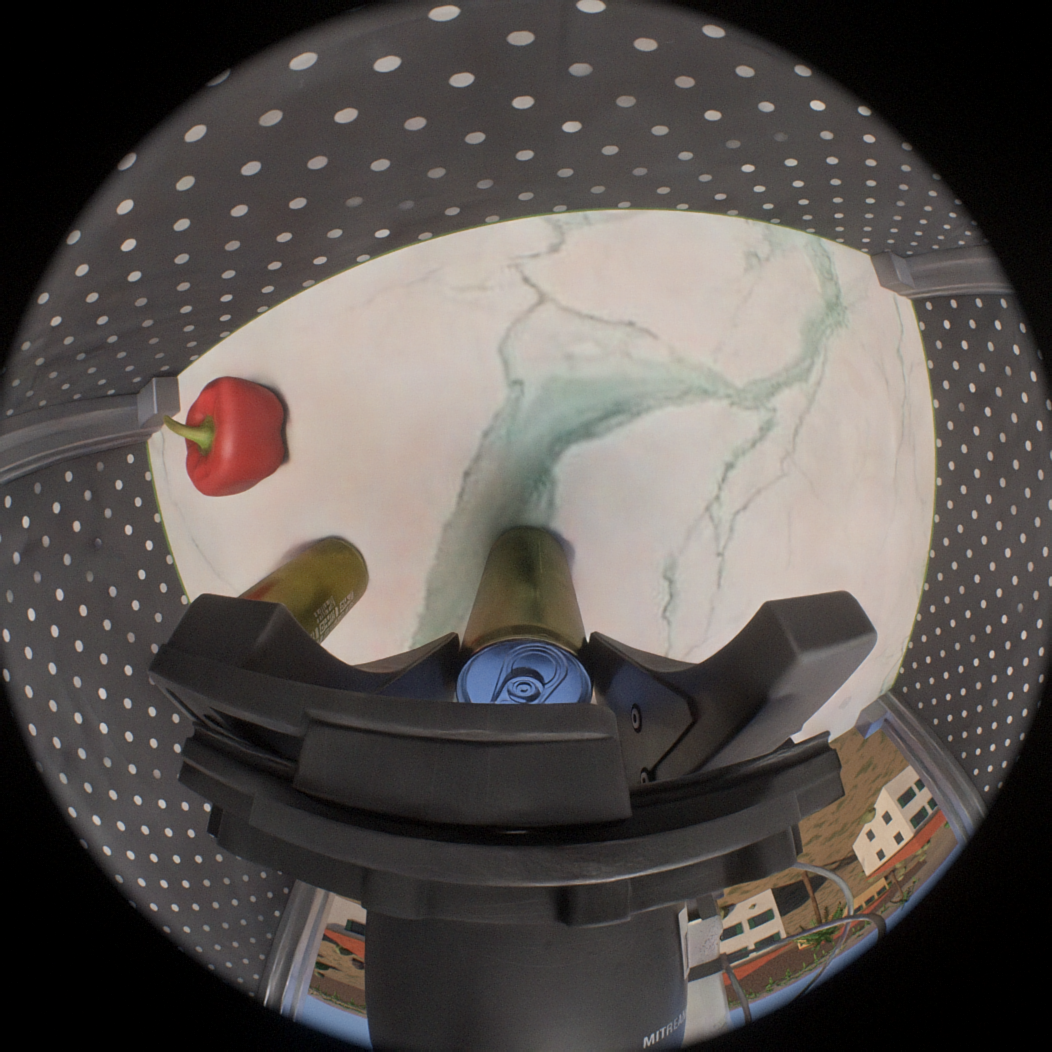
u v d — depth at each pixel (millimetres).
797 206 135
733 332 209
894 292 174
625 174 140
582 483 241
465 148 105
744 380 218
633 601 263
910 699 255
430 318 213
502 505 246
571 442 234
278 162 67
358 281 204
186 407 224
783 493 239
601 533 250
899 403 209
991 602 123
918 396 204
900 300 175
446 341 218
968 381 127
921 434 215
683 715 60
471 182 138
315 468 240
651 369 220
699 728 55
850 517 242
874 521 242
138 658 182
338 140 71
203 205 62
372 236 168
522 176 139
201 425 174
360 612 270
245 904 129
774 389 219
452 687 132
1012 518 89
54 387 62
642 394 225
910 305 173
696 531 248
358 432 233
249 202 82
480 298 209
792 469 234
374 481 242
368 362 221
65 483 113
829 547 250
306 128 54
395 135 82
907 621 275
